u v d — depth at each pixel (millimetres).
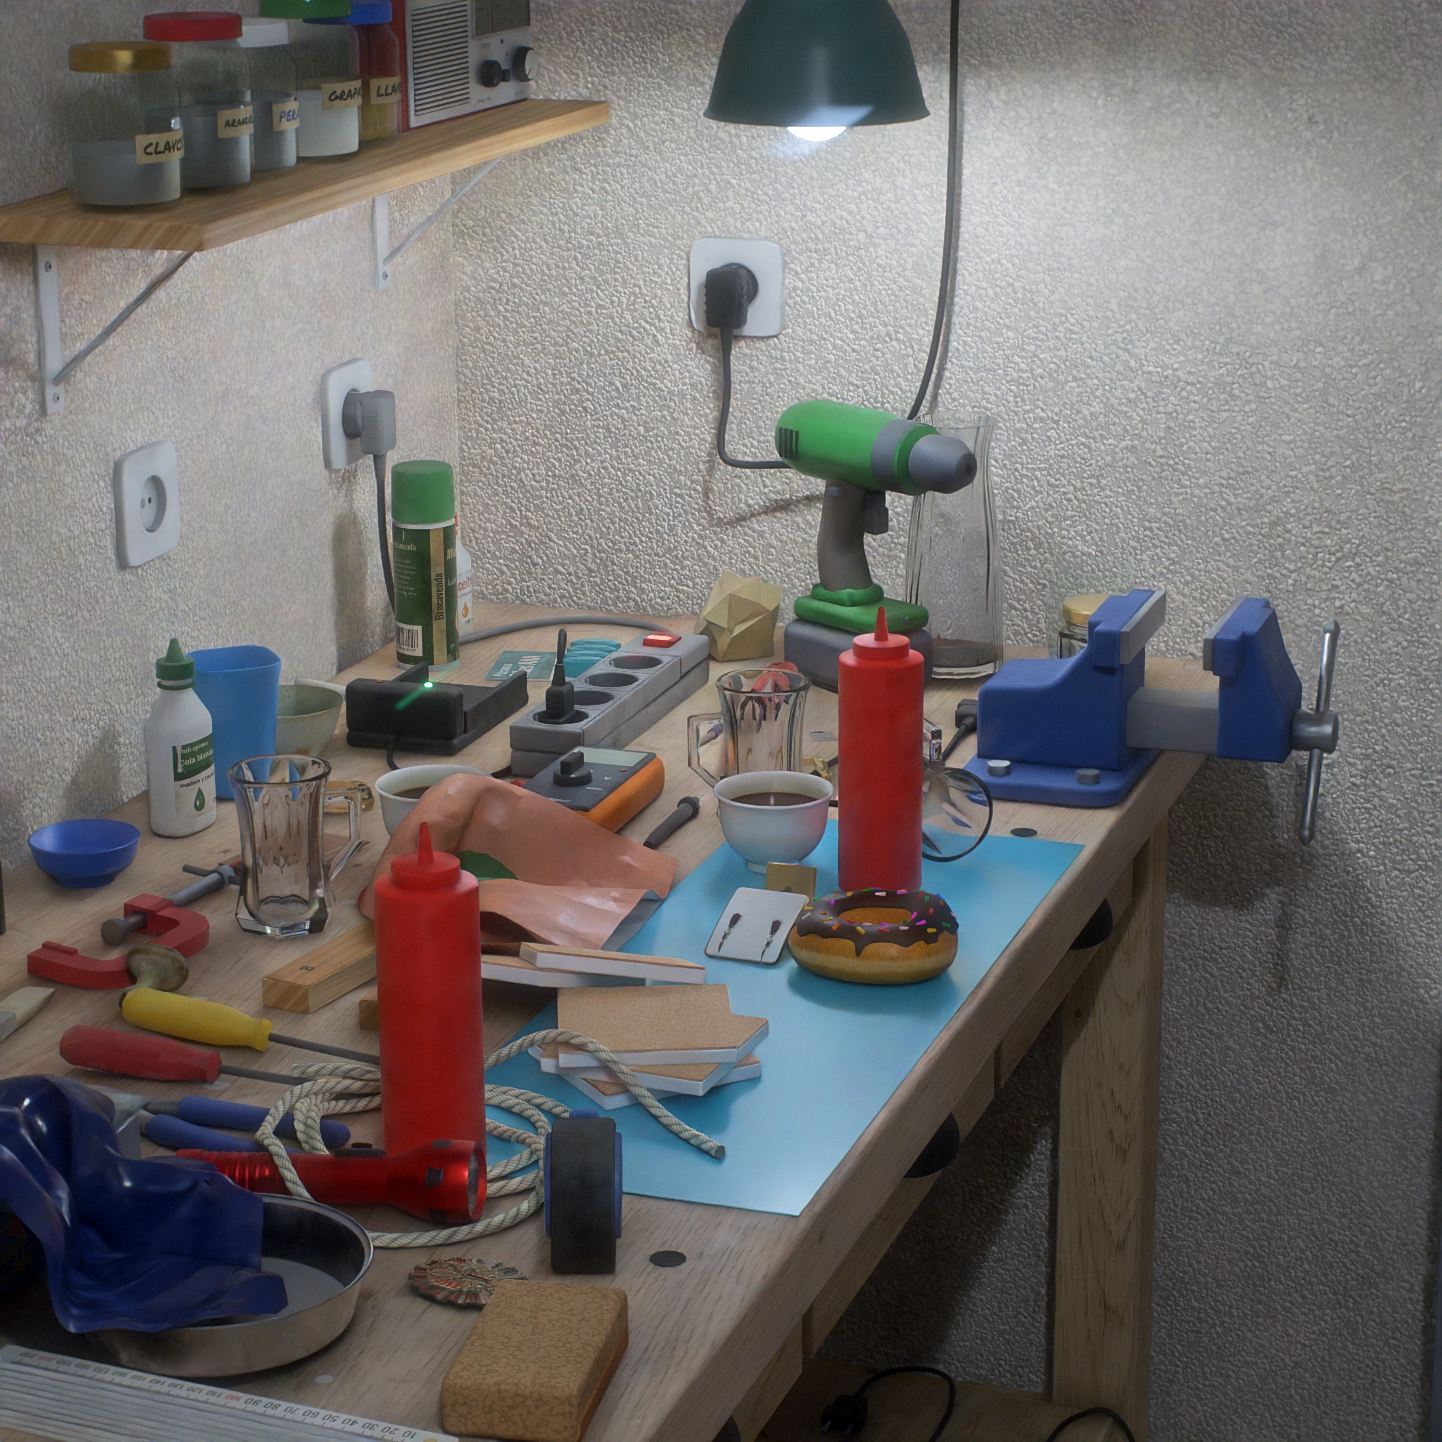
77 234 2223
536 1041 1955
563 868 2282
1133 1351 2905
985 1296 3099
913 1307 3126
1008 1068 2426
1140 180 2777
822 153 2858
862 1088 1961
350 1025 2062
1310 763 2461
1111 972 2816
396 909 1804
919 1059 2003
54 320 2354
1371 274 2737
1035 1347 3097
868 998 2096
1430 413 2752
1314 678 2843
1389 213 2719
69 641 2421
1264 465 2808
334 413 2775
